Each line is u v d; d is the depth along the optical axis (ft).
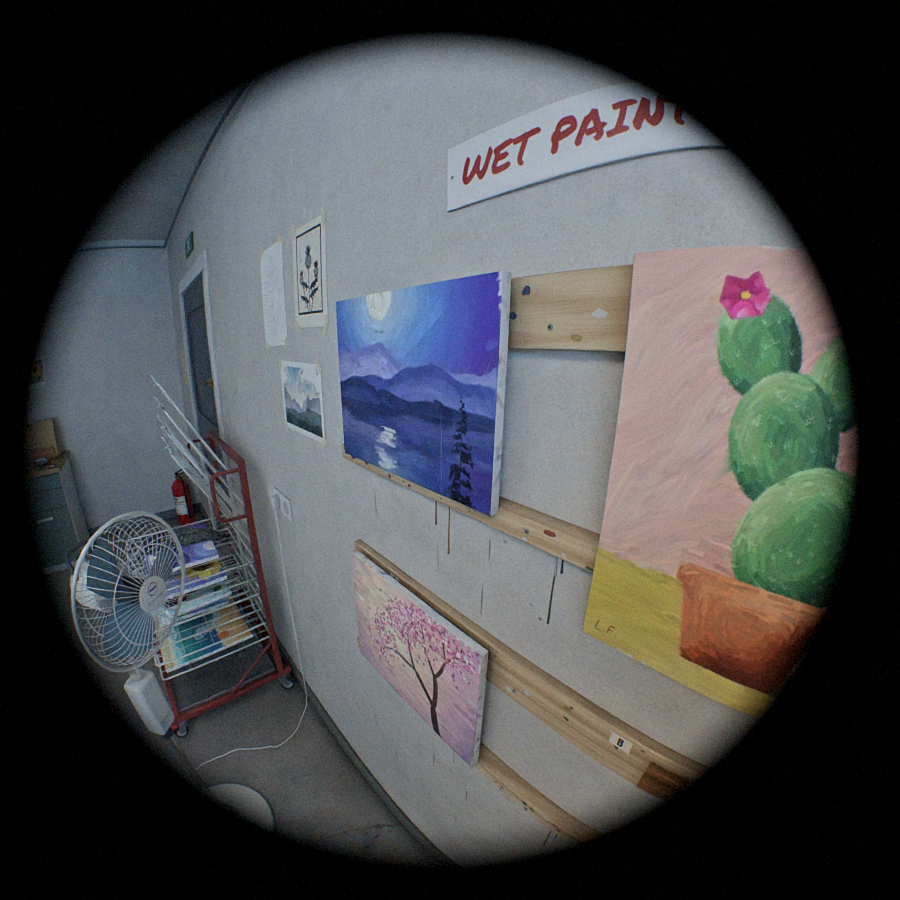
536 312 1.359
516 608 1.804
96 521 9.894
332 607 3.809
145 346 10.002
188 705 4.719
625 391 1.070
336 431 2.949
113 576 2.182
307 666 5.233
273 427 4.172
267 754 4.544
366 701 3.665
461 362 1.549
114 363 9.519
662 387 0.989
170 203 7.041
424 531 2.278
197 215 5.919
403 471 2.027
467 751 2.084
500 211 1.455
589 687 1.545
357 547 2.899
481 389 1.493
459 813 2.699
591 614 1.289
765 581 0.856
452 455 1.698
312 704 5.438
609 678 1.461
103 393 9.473
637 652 1.172
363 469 2.725
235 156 3.922
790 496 0.792
